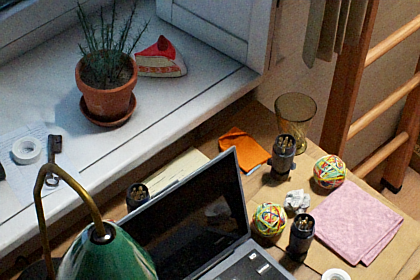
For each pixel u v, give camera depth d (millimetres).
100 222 1212
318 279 1641
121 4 1938
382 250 1686
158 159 2179
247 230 1660
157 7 1886
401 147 2604
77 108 1722
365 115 2230
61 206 1564
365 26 1833
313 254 1674
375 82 2429
